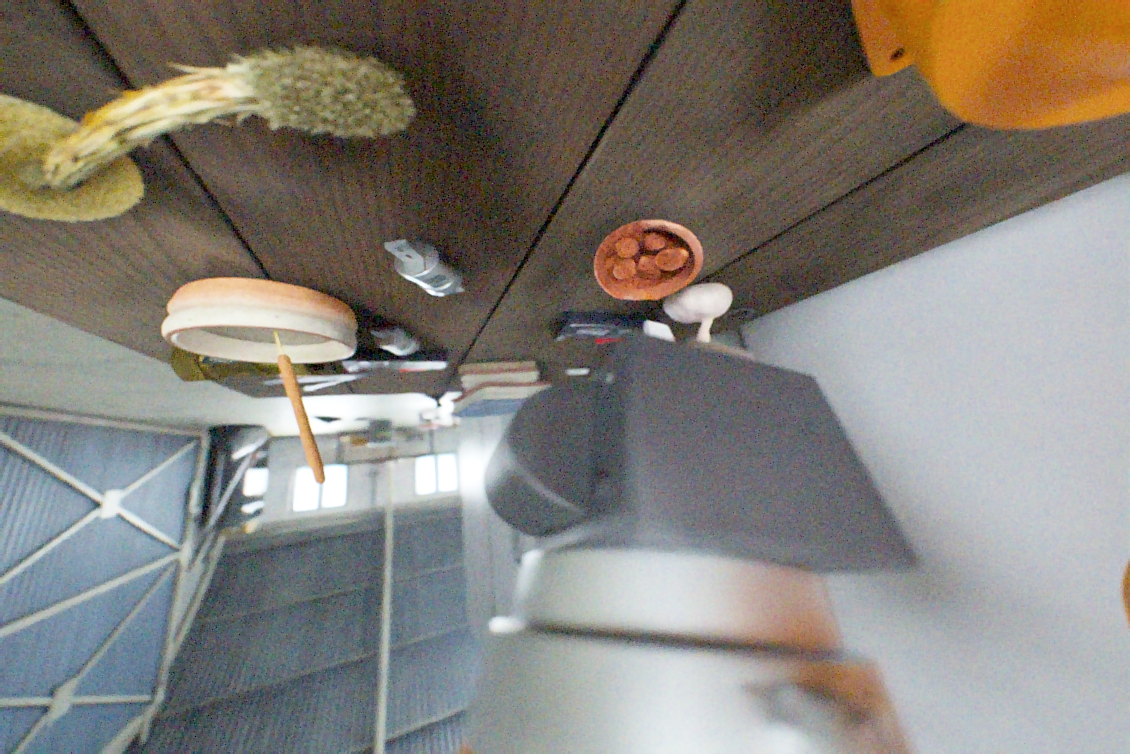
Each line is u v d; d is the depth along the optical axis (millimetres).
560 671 54
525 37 113
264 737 4031
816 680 51
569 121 145
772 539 59
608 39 116
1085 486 265
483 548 2220
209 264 219
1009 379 298
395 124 127
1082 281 266
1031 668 287
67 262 204
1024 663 291
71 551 3103
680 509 58
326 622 5308
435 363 440
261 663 4734
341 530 6501
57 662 2971
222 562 5685
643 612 59
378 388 646
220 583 5467
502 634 67
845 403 408
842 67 133
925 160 187
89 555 3280
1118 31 64
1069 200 271
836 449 82
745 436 76
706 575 63
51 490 2909
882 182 201
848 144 171
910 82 142
